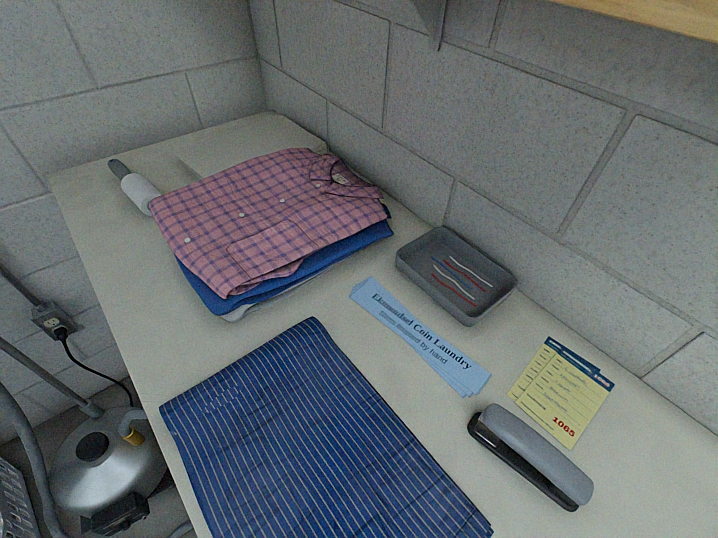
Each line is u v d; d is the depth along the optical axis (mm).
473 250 678
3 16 692
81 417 1330
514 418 451
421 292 654
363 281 666
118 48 827
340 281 665
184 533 1114
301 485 440
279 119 1008
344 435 481
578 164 485
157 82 915
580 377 553
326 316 612
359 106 786
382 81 698
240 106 1086
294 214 670
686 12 170
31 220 918
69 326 1098
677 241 437
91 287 1125
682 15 172
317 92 893
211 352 560
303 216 667
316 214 673
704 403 499
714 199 392
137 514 1013
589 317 579
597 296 552
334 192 733
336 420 493
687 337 481
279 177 747
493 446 476
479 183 628
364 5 652
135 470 1024
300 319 606
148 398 509
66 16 745
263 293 604
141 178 773
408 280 672
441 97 608
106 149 930
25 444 907
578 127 465
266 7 891
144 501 1048
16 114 784
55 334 1075
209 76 983
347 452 467
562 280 587
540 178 537
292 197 715
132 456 1037
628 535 423
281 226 651
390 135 756
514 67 495
